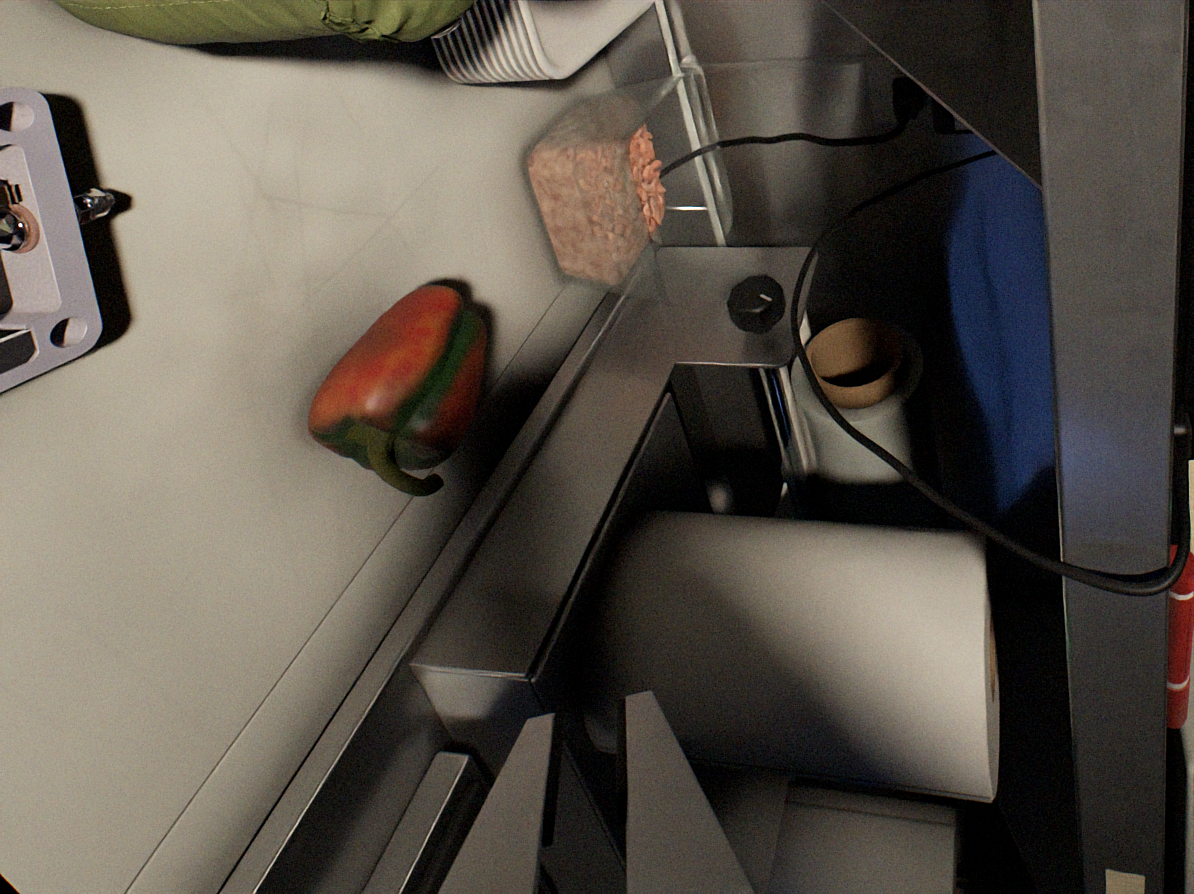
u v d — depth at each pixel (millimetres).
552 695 432
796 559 476
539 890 485
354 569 437
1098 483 299
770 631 447
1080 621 336
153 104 351
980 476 920
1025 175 360
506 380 566
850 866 895
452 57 501
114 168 335
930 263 798
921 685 422
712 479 828
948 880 874
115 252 334
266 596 389
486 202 557
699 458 800
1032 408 862
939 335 837
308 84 425
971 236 776
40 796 301
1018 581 991
